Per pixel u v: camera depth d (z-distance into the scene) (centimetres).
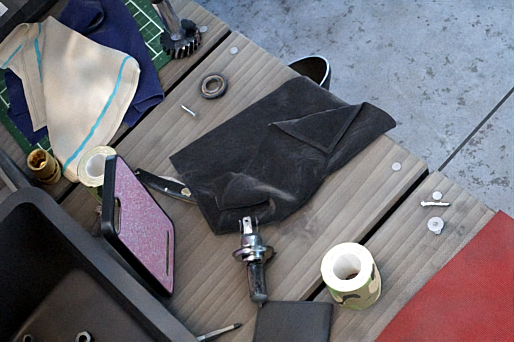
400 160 102.3
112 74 111.0
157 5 105.5
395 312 94.5
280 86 108.4
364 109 105.2
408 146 213.8
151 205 95.9
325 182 102.3
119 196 87.5
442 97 218.4
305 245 99.3
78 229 88.1
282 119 106.3
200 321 96.9
